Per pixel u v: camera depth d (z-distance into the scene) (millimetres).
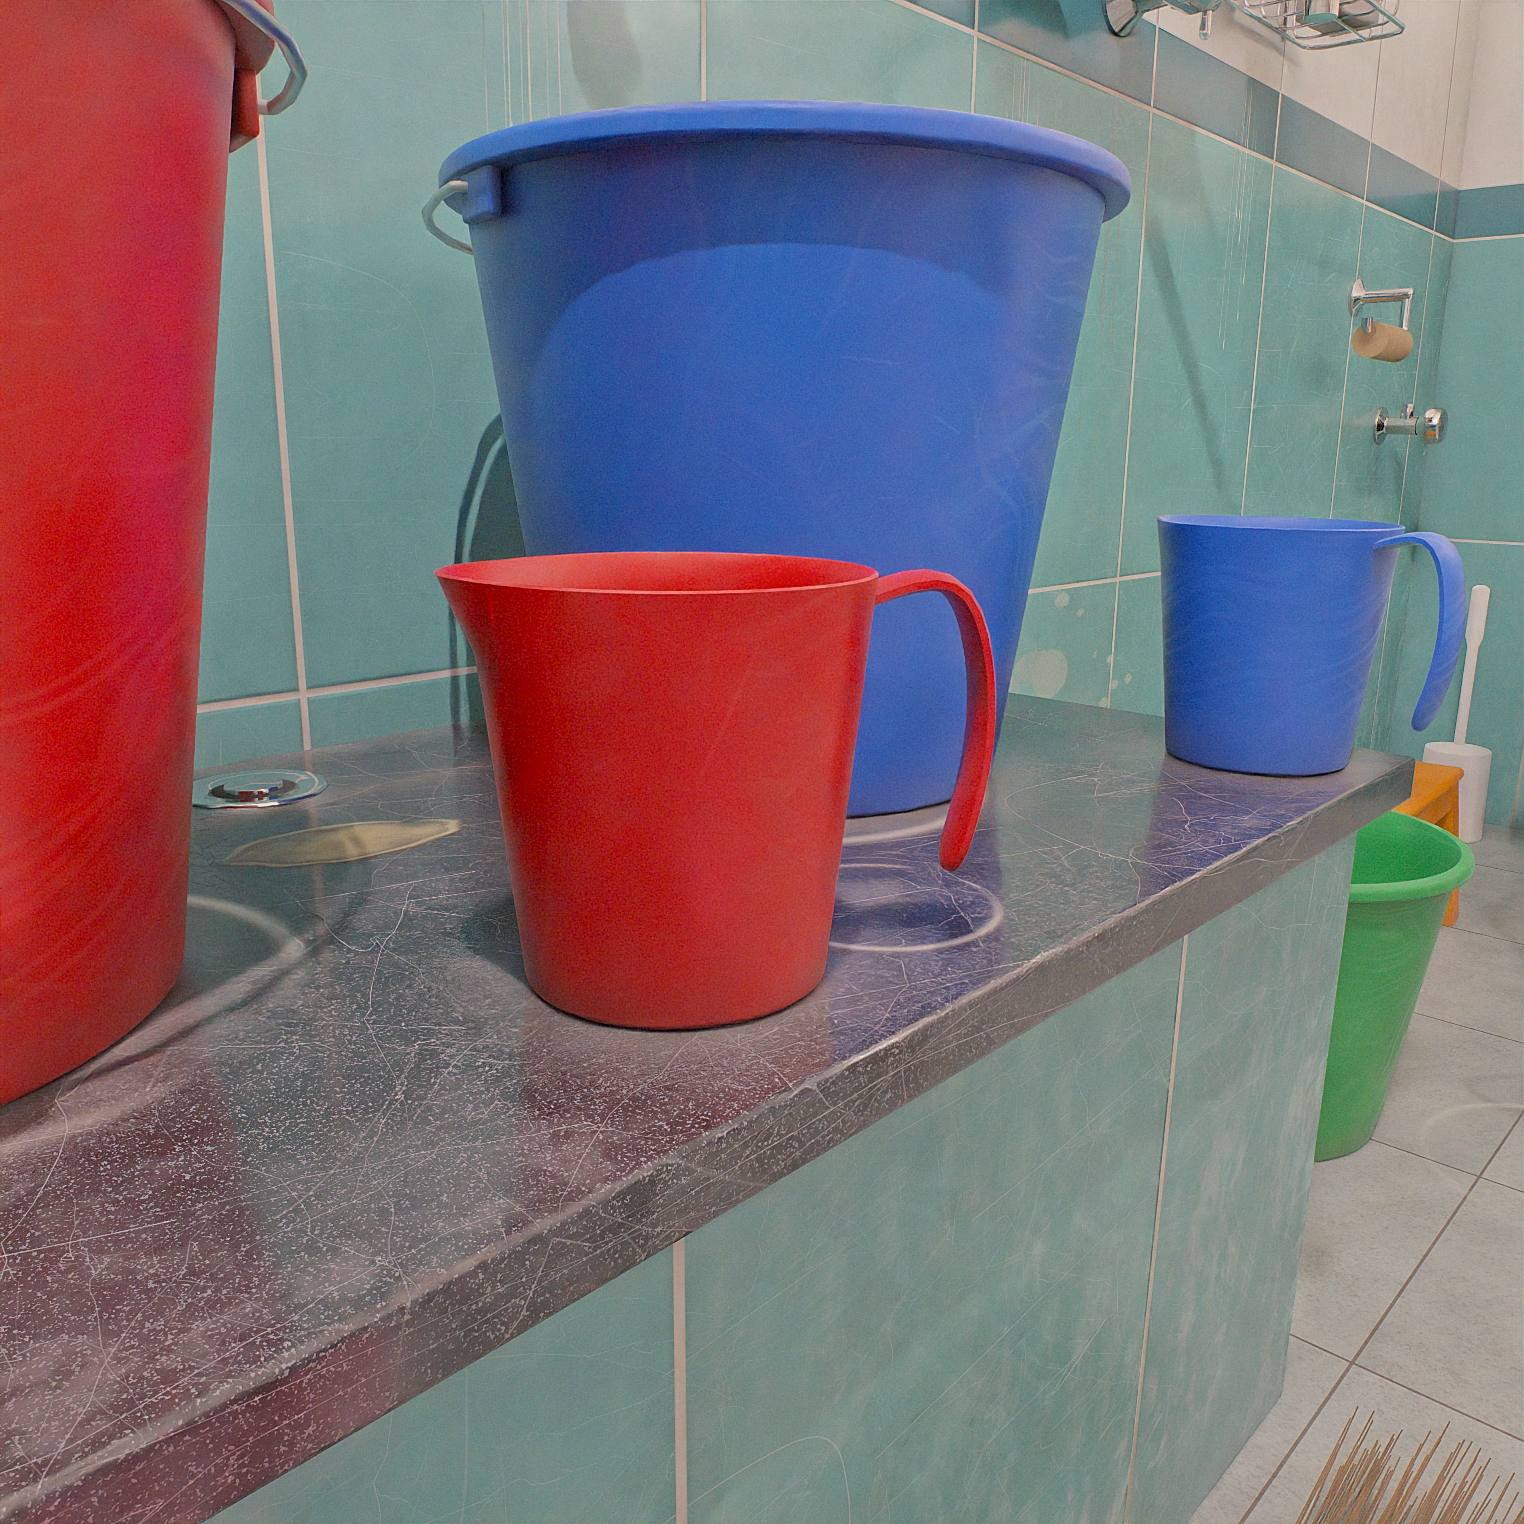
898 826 555
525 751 343
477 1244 262
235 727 653
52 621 291
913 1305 430
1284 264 1488
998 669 591
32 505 279
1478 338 1922
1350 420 1730
